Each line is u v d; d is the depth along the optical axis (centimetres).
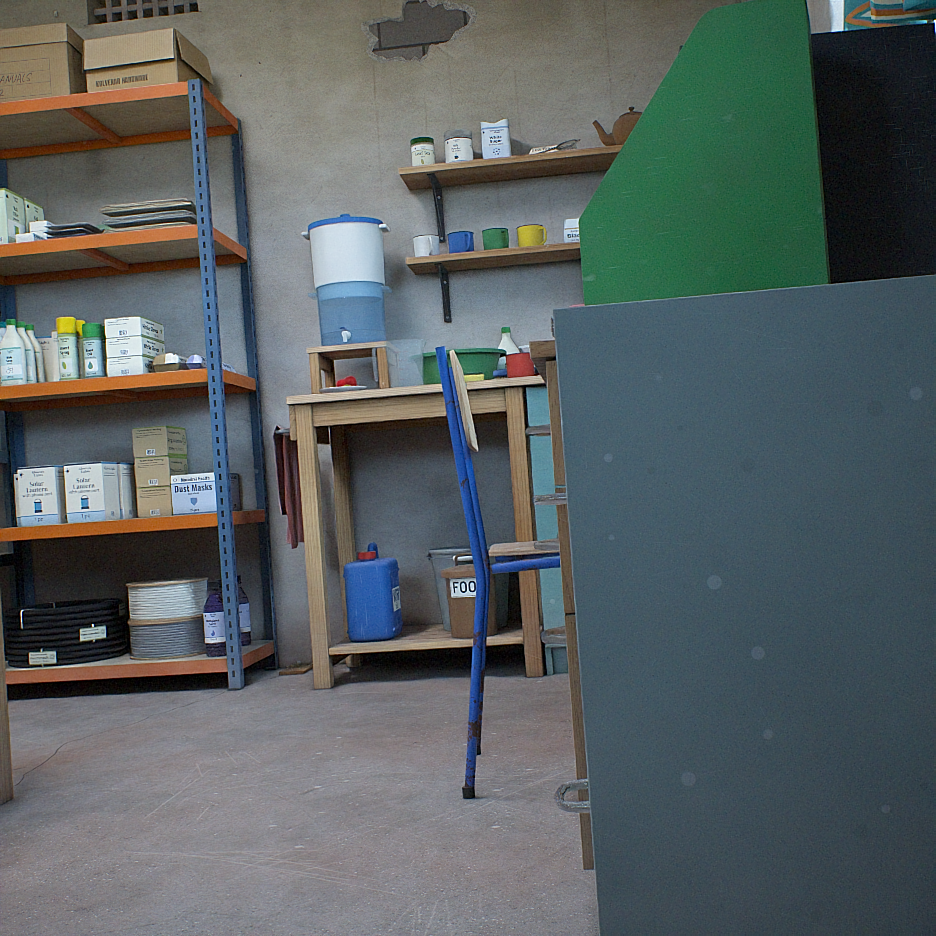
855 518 115.4
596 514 118.2
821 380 116.0
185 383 416.4
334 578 424.8
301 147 428.2
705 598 116.9
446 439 421.0
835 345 115.8
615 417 118.1
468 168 400.3
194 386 428.3
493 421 419.3
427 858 189.1
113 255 417.7
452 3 423.2
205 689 388.3
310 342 426.9
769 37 126.1
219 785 250.2
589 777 117.9
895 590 114.9
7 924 172.1
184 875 189.5
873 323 115.5
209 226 384.8
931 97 138.9
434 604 420.7
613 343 118.2
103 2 449.3
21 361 394.7
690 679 116.9
